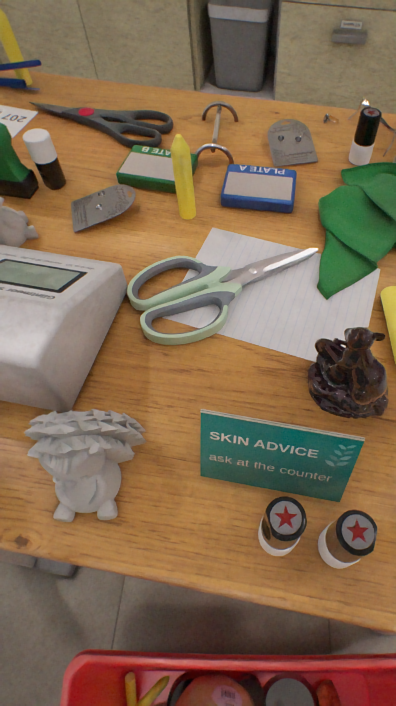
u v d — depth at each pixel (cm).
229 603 89.9
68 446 23.7
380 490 29.5
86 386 33.6
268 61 203.0
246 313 37.8
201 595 90.6
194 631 87.1
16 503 28.6
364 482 29.8
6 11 174.1
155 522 28.1
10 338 26.9
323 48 163.4
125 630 87.0
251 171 46.7
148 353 35.4
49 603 89.4
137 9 164.3
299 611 26.5
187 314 37.7
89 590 90.8
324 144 52.7
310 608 25.6
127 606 89.3
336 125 55.2
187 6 161.1
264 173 46.6
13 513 28.3
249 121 55.3
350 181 47.4
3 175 43.8
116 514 27.7
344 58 164.9
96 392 33.3
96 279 32.8
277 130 51.7
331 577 26.5
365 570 26.8
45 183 46.7
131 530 27.8
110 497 28.0
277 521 22.9
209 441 27.2
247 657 62.1
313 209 45.9
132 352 35.4
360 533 22.7
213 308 38.1
